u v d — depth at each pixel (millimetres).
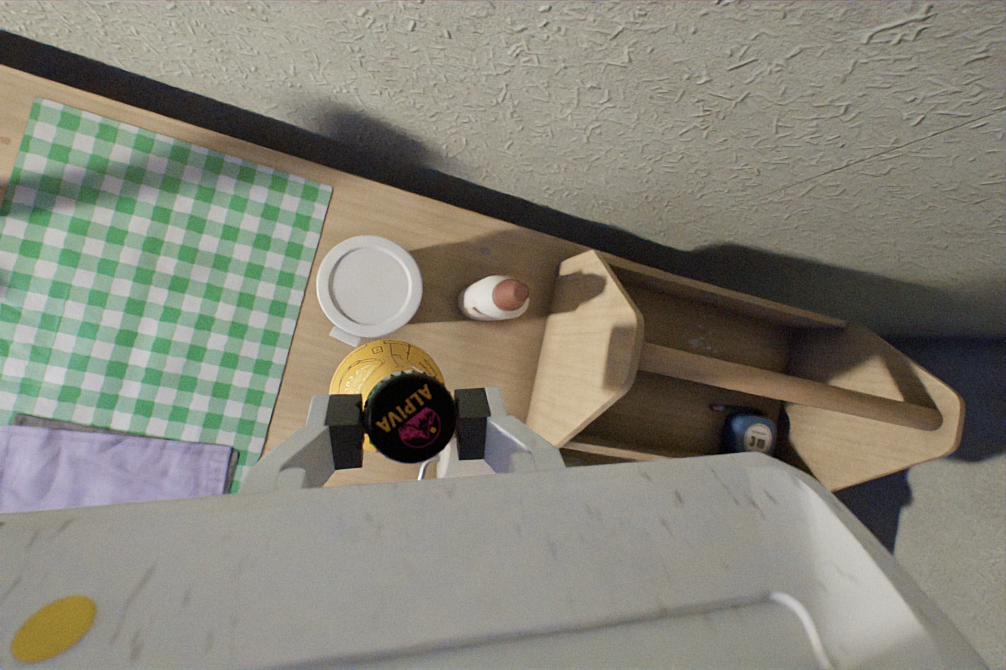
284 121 607
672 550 103
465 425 150
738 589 97
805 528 110
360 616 87
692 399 686
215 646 81
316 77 477
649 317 670
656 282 604
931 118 332
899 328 885
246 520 101
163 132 537
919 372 548
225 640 82
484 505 109
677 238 693
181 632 82
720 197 529
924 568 831
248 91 545
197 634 82
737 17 286
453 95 450
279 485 119
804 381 478
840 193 459
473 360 620
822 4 264
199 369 544
